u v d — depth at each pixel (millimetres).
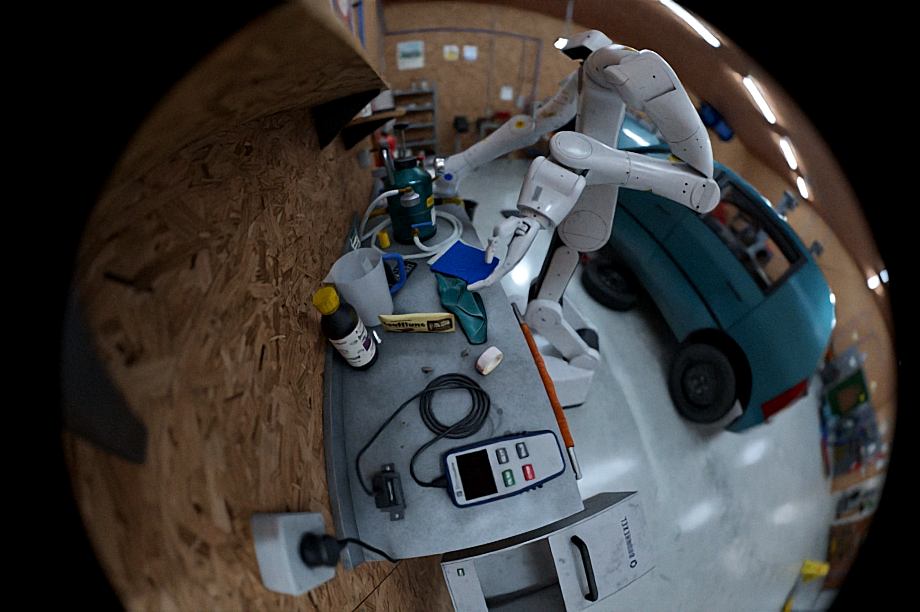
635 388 1485
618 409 1413
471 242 659
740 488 1091
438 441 407
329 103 240
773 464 1131
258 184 172
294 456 254
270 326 246
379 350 482
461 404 438
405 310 531
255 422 193
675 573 882
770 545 715
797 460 1078
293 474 239
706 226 833
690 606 710
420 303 541
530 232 339
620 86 126
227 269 153
